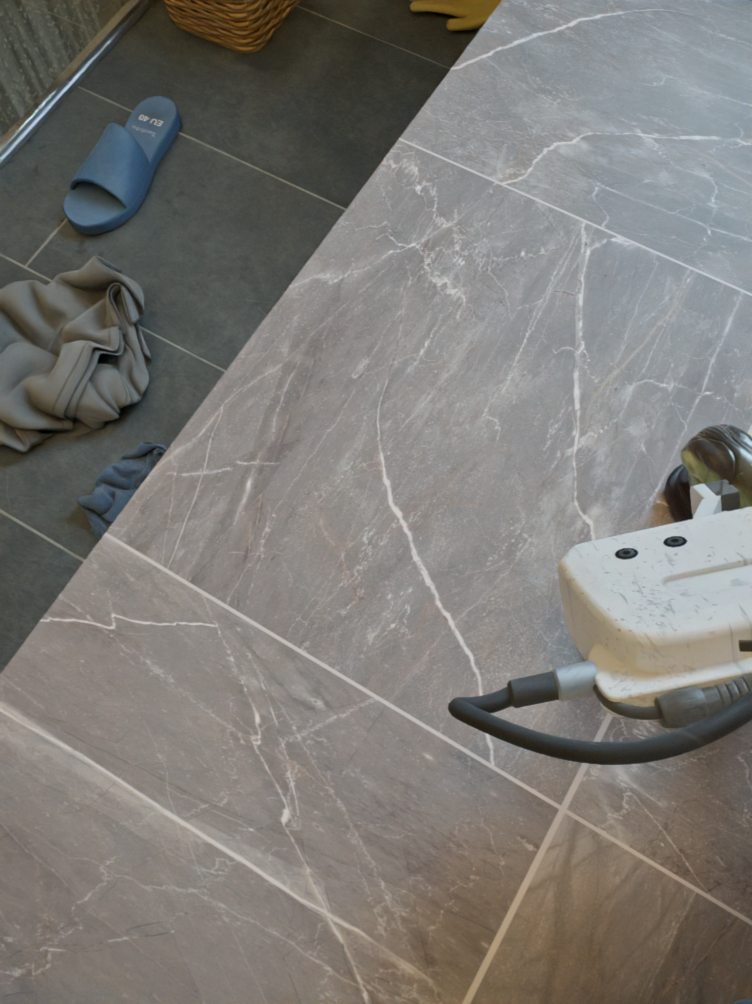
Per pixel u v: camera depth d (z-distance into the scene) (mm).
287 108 1469
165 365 1297
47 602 1170
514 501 438
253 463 450
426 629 416
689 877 374
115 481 1208
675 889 372
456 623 417
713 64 538
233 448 454
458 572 426
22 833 389
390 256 494
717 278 482
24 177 1433
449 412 457
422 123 528
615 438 449
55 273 1362
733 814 382
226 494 445
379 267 492
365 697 406
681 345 468
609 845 380
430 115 530
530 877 376
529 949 366
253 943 370
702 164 511
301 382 467
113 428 1262
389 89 1477
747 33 546
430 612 419
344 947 368
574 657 409
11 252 1379
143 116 1435
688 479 412
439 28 1524
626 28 551
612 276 485
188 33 1538
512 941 367
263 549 433
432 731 399
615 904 371
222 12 1447
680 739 238
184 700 408
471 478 444
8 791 395
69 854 385
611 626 287
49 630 422
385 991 362
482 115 529
